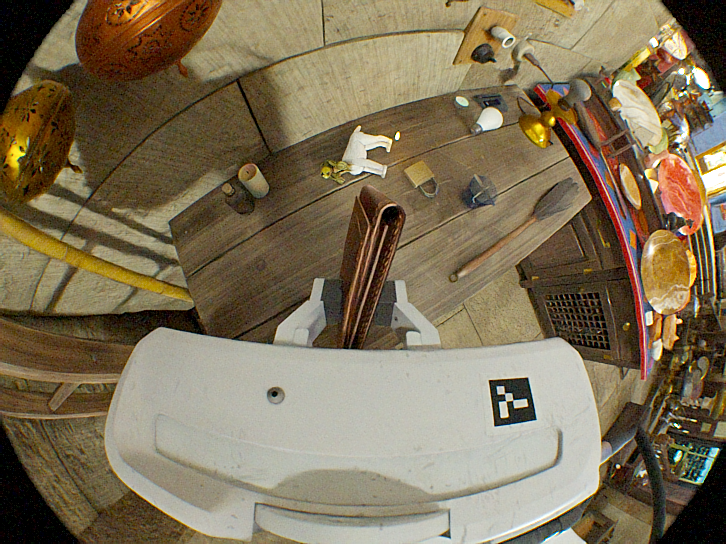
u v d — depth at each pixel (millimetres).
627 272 599
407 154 497
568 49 392
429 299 468
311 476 53
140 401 55
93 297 396
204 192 440
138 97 158
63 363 105
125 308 599
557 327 1272
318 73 318
